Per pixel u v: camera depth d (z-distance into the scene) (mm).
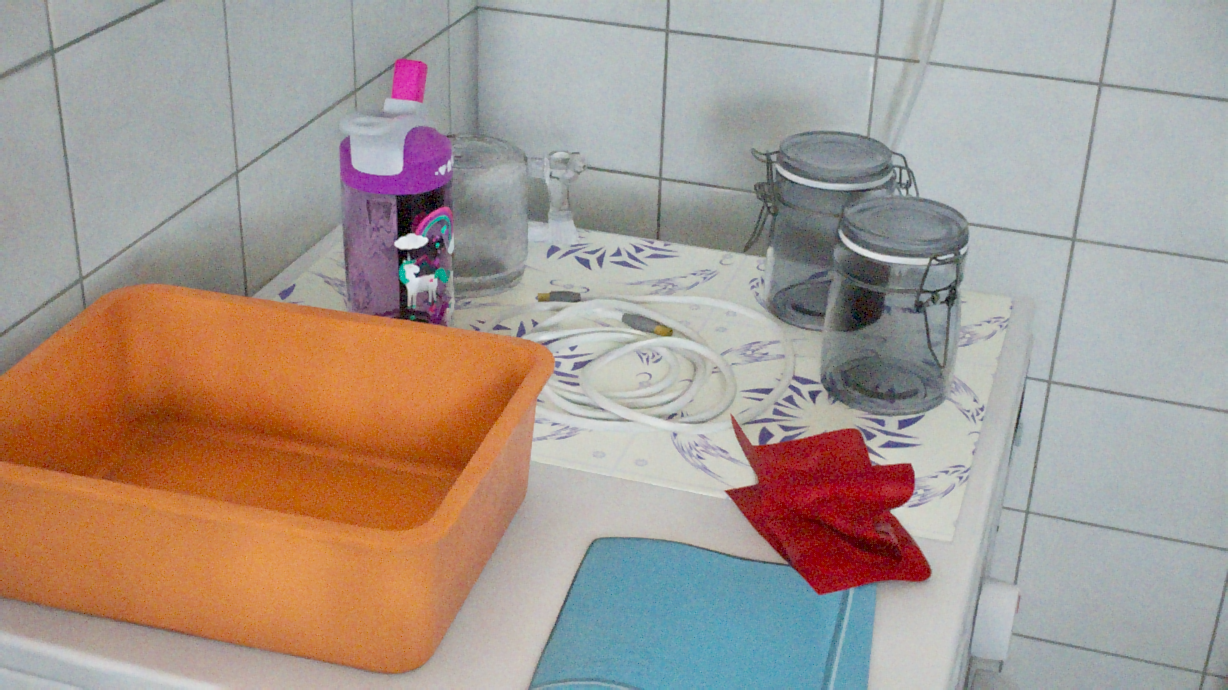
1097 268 1562
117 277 1110
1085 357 1604
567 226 1217
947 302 1028
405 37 1488
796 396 1082
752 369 1113
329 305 1179
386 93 1469
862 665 831
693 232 1675
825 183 1115
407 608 795
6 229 987
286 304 977
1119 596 1704
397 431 982
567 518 950
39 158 1006
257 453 996
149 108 1112
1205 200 1503
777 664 827
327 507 947
